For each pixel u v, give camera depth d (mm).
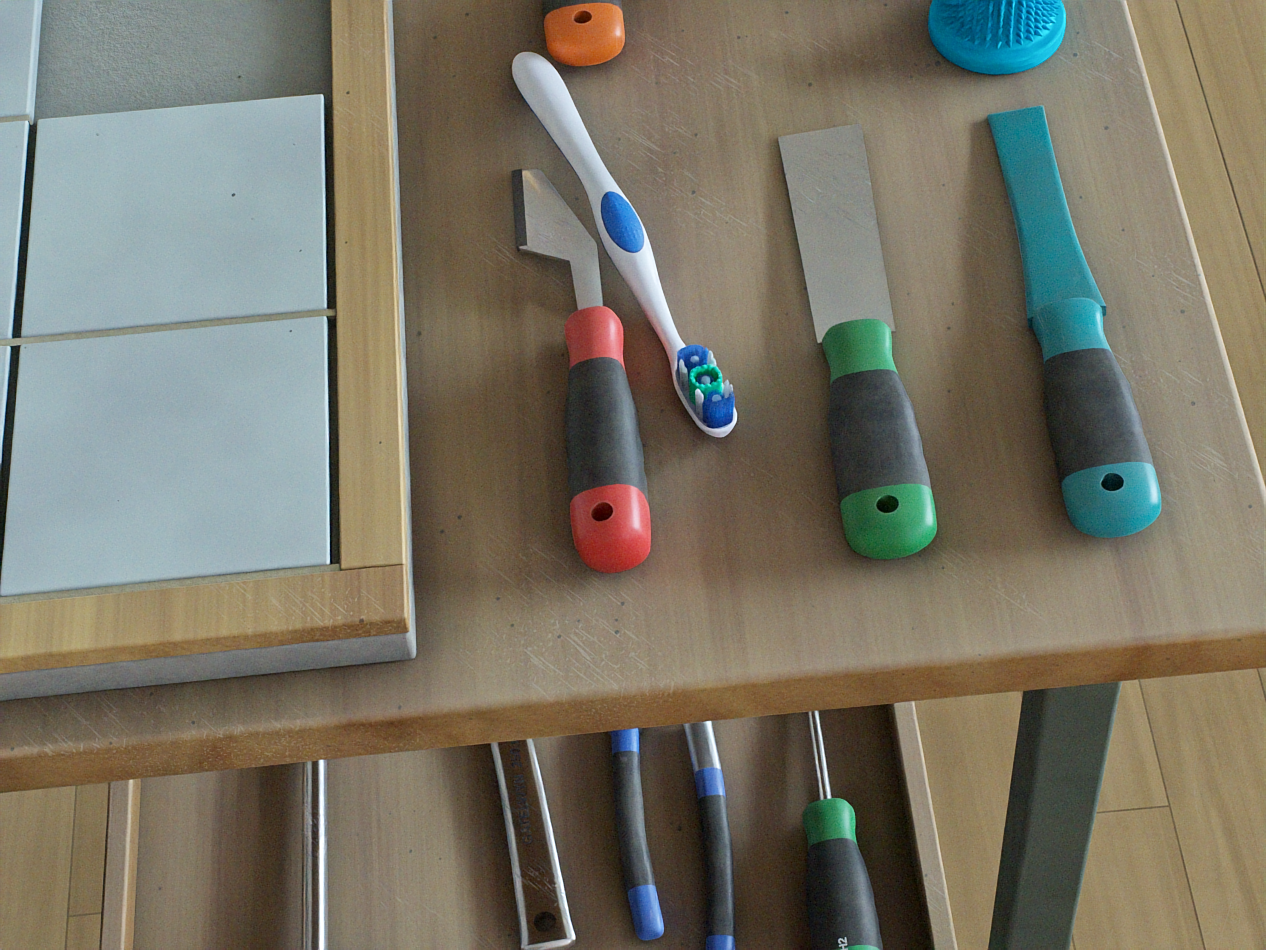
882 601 767
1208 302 831
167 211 846
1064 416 788
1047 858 968
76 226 844
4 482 783
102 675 755
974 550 777
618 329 819
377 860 1217
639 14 927
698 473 800
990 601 765
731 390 799
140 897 1213
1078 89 891
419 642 768
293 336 811
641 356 830
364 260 829
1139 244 847
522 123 897
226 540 764
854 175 867
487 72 913
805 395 817
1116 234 850
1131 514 763
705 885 1199
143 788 1248
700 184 875
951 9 890
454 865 1213
